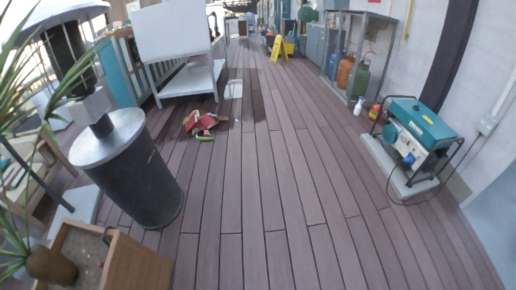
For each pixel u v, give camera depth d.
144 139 0.747
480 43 0.562
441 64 0.930
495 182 0.869
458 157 0.904
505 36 0.355
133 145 0.664
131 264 0.462
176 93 2.055
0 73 0.081
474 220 0.698
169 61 2.765
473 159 0.754
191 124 1.714
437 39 0.953
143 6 3.476
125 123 0.714
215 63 3.007
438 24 0.888
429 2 0.888
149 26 1.468
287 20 5.080
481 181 0.663
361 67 1.914
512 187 0.731
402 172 1.154
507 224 0.516
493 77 0.526
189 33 1.599
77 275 0.313
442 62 0.914
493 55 0.486
